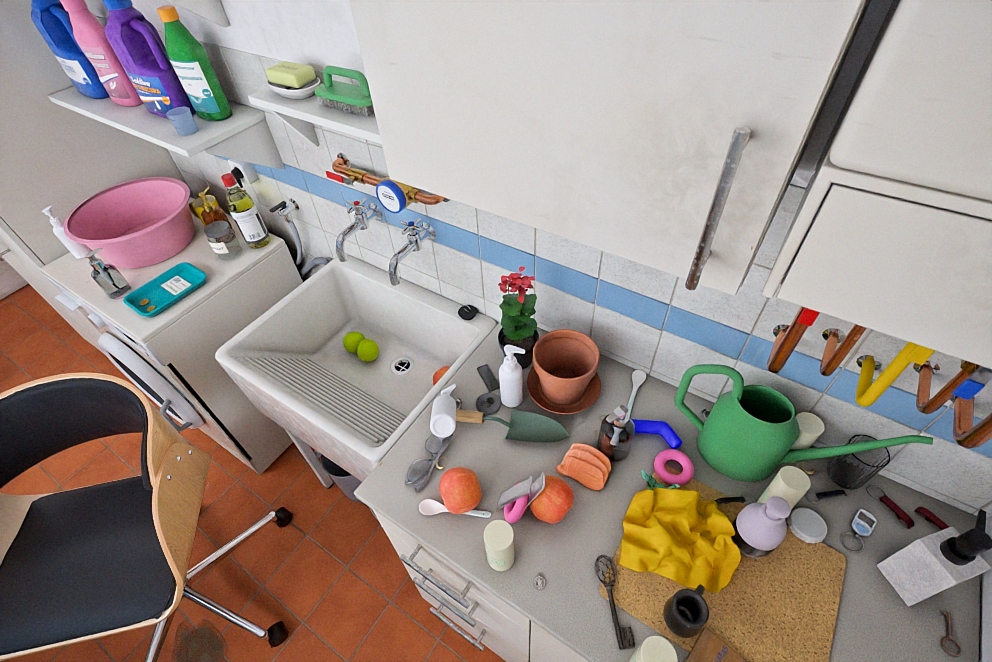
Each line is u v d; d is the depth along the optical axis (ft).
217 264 5.203
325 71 3.255
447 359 5.035
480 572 2.888
